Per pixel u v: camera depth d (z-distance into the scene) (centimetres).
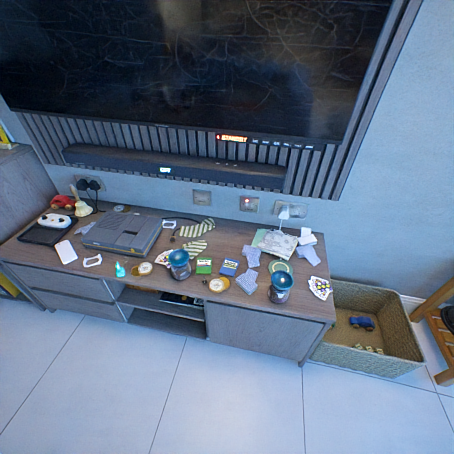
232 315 95.2
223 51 65.9
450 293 114.3
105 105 83.0
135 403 105.0
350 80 64.5
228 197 111.9
